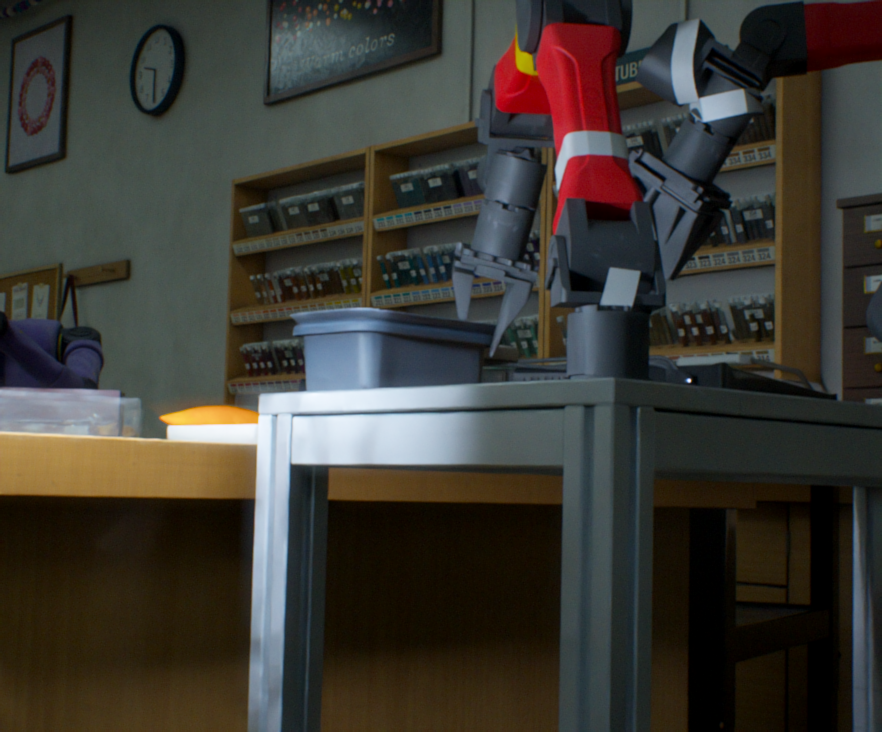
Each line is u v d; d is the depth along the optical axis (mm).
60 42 6440
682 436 962
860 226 3160
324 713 1303
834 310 3468
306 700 1144
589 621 925
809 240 3476
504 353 1787
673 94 1559
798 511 2914
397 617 1360
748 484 1621
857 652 1704
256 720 1145
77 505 1164
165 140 5759
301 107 5106
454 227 4451
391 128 4734
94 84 6218
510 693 1444
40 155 6500
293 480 1144
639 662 921
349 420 1097
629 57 3983
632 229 1192
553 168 3976
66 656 1152
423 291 4329
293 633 1138
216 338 5390
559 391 948
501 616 1442
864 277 3141
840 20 1519
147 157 5850
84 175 6222
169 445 1168
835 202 3488
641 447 931
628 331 1156
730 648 2210
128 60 6020
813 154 3502
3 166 6802
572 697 921
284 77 5167
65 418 1433
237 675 1249
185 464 1176
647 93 3817
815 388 3490
